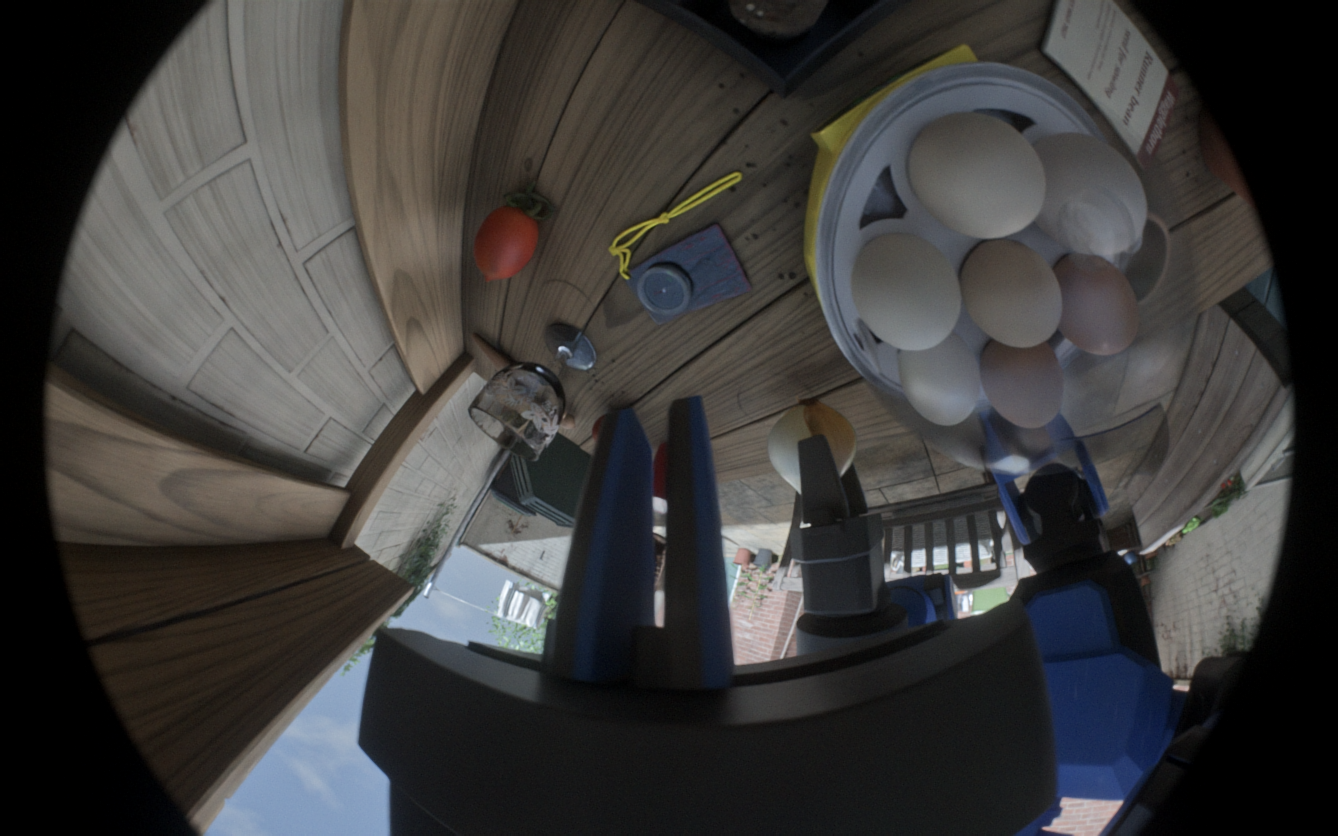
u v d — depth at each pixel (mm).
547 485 813
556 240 218
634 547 55
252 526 76
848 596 133
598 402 425
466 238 234
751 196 146
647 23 62
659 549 5714
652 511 73
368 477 288
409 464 572
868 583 129
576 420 503
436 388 396
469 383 727
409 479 614
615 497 51
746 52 55
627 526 53
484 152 149
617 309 267
